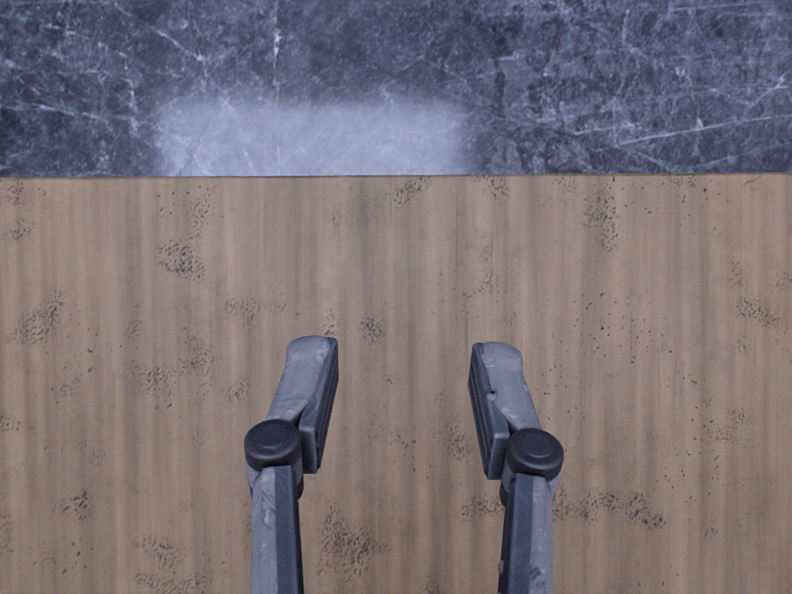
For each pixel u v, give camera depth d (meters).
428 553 0.315
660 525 0.315
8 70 0.327
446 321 0.313
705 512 0.315
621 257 0.312
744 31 0.328
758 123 0.329
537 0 0.327
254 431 0.120
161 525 0.315
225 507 0.315
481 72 0.328
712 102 0.329
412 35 0.327
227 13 0.327
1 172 0.328
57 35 0.327
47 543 0.315
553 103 0.328
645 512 0.315
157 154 0.328
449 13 0.327
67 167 0.329
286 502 0.105
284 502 0.105
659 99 0.328
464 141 0.329
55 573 0.315
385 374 0.313
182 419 0.314
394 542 0.315
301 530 0.315
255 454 0.114
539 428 0.126
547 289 0.313
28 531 0.315
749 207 0.312
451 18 0.327
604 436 0.314
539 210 0.312
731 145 0.329
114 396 0.313
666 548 0.316
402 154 0.329
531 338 0.313
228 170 0.329
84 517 0.314
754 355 0.314
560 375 0.313
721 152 0.329
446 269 0.312
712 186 0.312
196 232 0.312
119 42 0.327
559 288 0.313
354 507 0.315
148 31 0.327
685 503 0.315
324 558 0.315
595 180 0.311
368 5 0.327
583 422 0.314
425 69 0.328
